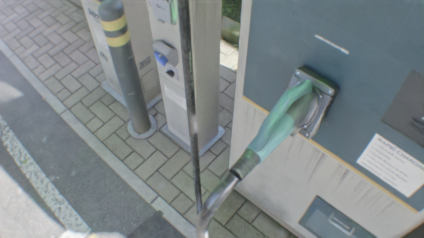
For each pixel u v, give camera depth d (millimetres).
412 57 606
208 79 1534
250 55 970
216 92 1676
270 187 1427
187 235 1628
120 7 1321
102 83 2257
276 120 660
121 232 1635
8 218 1660
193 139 1231
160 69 1581
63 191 1772
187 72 975
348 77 764
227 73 2307
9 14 2890
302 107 748
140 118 1889
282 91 972
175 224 1664
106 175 1837
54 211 1696
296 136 1068
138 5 1596
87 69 2363
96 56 2446
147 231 1640
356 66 727
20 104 2171
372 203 994
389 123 758
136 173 1848
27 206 1709
